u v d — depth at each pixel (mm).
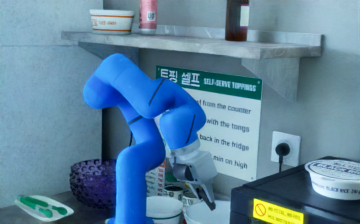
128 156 1342
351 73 1349
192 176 1292
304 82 1445
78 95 1901
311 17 1409
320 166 1055
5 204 1753
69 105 1879
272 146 1528
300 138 1468
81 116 1925
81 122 1929
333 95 1390
